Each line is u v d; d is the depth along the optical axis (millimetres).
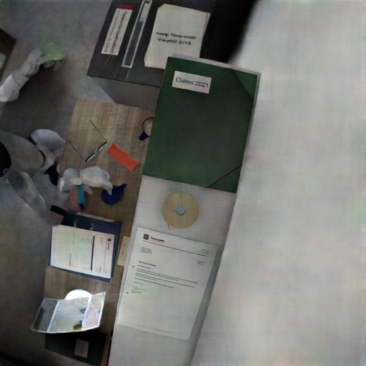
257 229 525
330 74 326
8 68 2067
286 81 517
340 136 285
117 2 1151
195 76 736
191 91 738
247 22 1253
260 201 547
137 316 768
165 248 760
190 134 743
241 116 742
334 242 256
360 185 232
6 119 2086
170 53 1147
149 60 1148
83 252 1288
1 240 2127
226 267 695
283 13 599
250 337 402
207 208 760
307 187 350
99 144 1347
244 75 737
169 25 1141
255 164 647
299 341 260
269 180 519
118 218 1362
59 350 1357
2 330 2164
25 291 2147
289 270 344
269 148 560
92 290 1377
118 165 1352
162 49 1146
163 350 777
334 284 235
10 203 2115
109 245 1287
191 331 771
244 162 769
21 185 1000
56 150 1707
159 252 760
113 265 1369
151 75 1168
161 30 1142
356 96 257
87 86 2083
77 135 1345
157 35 1143
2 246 2129
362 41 246
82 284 1375
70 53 2069
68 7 2049
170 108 740
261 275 440
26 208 2118
